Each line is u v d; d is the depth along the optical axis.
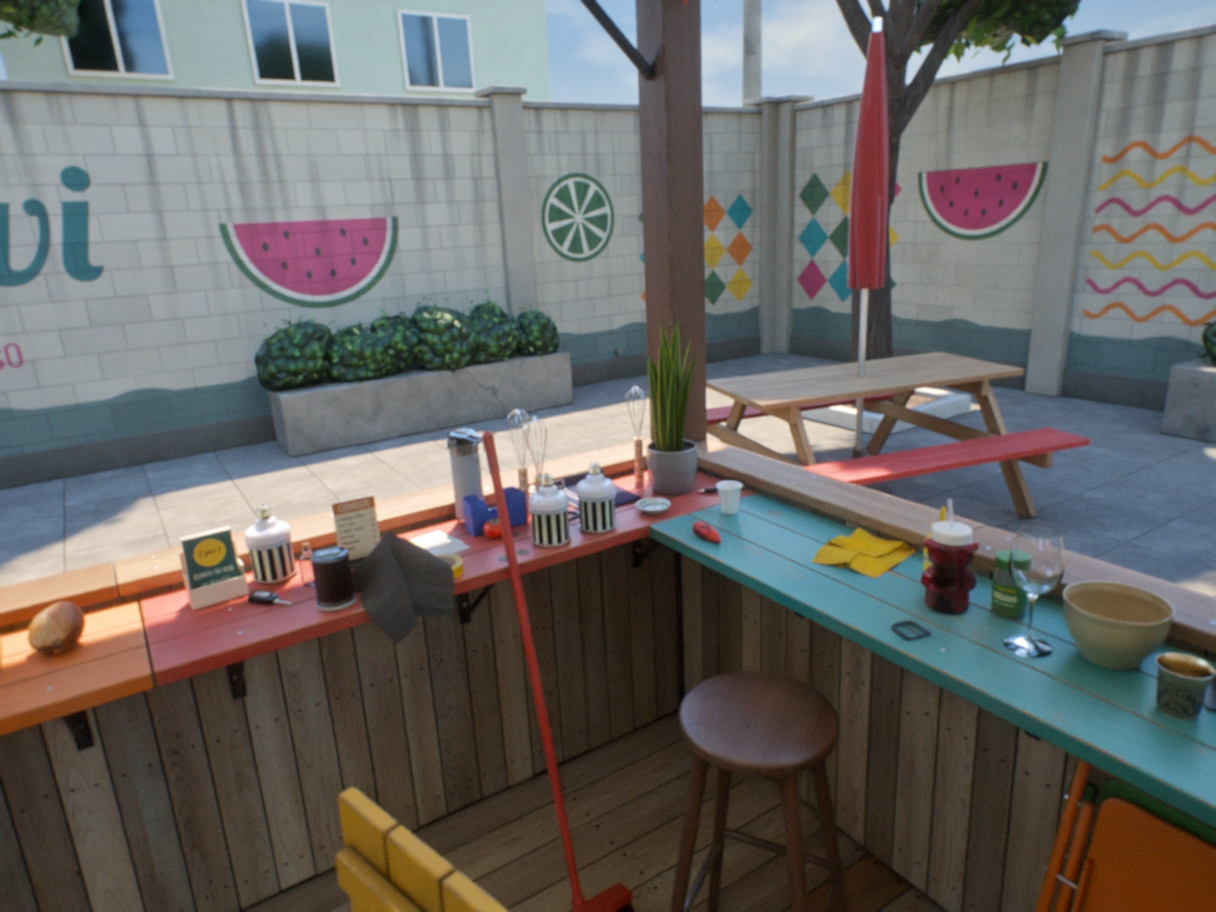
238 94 6.227
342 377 6.595
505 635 2.438
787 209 9.200
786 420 4.274
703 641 2.730
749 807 2.446
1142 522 4.366
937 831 2.026
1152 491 4.797
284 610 1.758
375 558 1.794
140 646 1.640
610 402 7.705
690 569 2.713
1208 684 1.336
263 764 2.115
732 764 1.532
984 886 1.938
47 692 1.493
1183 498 4.670
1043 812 1.764
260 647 1.640
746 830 2.358
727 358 9.509
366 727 2.265
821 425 6.551
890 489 4.869
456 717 2.408
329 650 2.146
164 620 1.742
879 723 2.120
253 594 1.803
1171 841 1.433
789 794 1.557
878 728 2.127
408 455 6.299
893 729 2.083
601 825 2.404
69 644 1.619
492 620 2.402
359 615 1.741
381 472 5.900
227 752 2.057
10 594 1.792
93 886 1.953
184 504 5.441
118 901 1.992
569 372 7.606
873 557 1.838
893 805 2.137
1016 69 6.861
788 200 9.174
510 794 2.551
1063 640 1.493
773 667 2.442
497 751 2.516
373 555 1.795
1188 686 1.235
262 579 1.887
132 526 5.070
